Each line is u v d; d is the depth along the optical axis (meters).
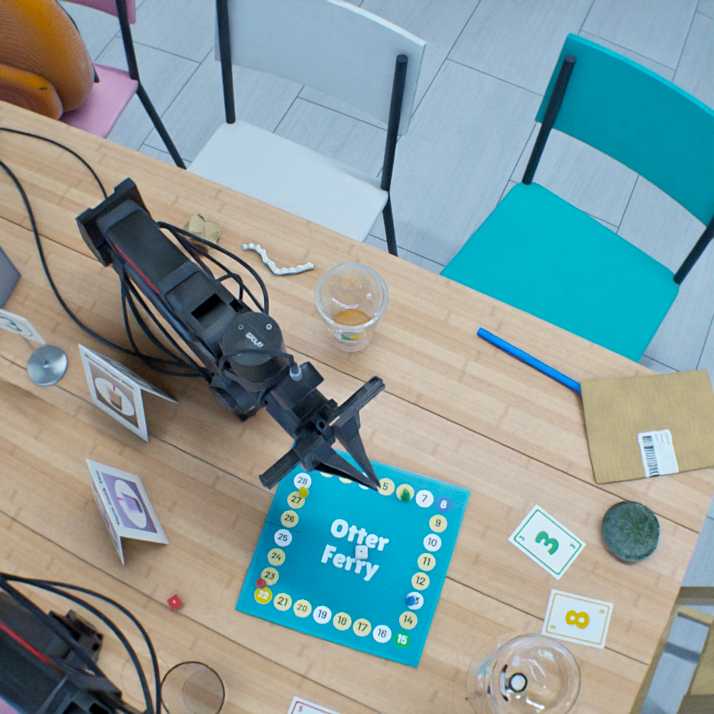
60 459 1.218
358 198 1.690
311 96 2.328
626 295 1.623
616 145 1.511
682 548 1.177
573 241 1.662
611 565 1.170
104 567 1.166
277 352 0.849
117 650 1.127
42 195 1.369
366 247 1.334
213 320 0.993
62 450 1.222
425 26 2.421
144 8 2.454
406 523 1.187
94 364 1.134
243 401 1.121
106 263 1.133
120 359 1.270
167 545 1.178
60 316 1.294
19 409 1.243
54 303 1.302
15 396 1.250
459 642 1.135
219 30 1.518
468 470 1.216
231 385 1.114
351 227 1.668
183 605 1.150
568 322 1.603
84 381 1.259
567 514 1.195
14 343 1.279
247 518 1.192
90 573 1.163
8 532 1.180
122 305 1.216
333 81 1.548
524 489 1.207
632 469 1.212
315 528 1.184
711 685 1.315
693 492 1.204
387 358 1.272
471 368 1.268
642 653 1.127
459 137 2.283
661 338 2.088
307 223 1.348
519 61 2.379
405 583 1.159
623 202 2.220
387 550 1.174
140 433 1.219
